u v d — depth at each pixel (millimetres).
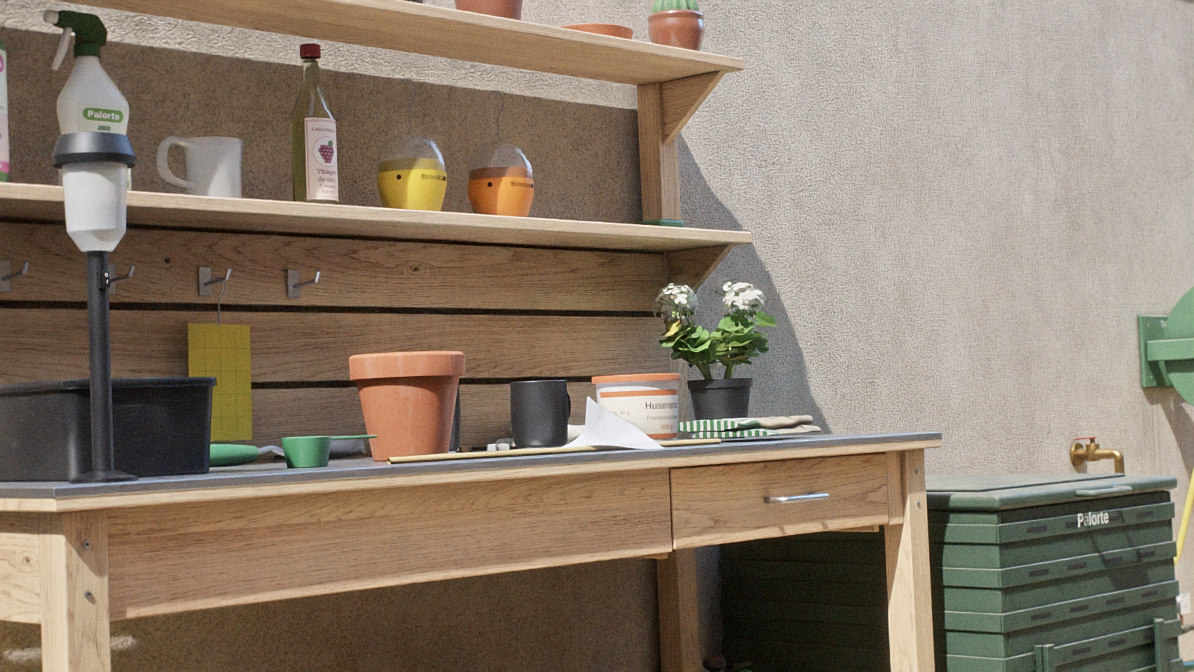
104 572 1850
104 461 1892
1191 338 4463
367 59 2848
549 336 3002
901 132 3868
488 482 2242
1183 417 4688
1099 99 4479
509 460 2227
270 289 2612
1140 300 4564
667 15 3137
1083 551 3073
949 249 3971
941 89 3986
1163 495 3282
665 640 3208
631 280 3150
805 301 3598
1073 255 4344
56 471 1985
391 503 2132
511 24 2761
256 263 2597
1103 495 3033
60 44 2332
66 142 1882
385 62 2873
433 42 2816
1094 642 3072
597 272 3091
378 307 2770
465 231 2737
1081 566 3056
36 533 1858
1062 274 4303
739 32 3503
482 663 2941
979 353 4030
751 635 3240
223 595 1961
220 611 2596
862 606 3069
